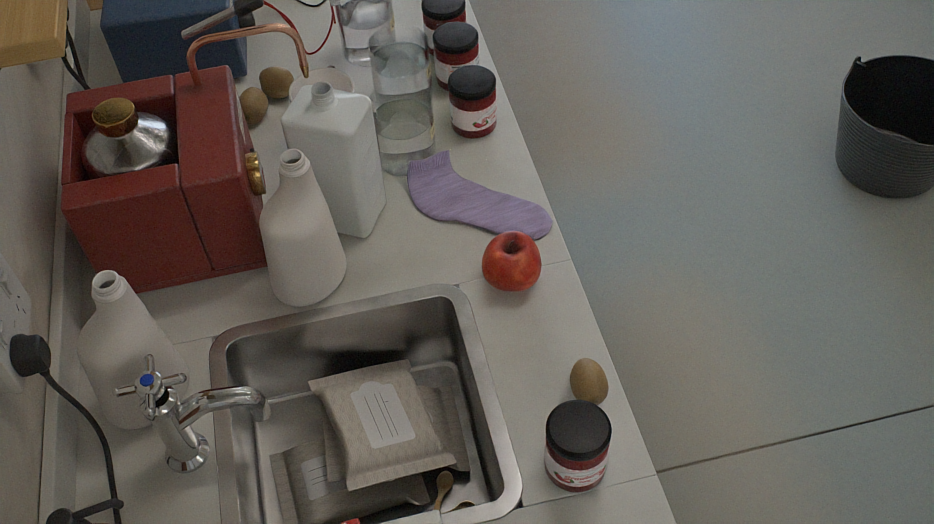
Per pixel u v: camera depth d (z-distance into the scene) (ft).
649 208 7.980
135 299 3.139
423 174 4.127
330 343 3.830
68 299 3.657
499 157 4.235
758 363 6.975
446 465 3.613
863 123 7.438
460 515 3.172
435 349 4.032
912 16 9.416
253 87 4.380
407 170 4.092
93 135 3.589
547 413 3.408
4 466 2.870
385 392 3.760
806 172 8.156
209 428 3.433
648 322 7.250
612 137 8.536
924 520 6.169
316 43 4.807
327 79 4.272
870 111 8.274
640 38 9.396
